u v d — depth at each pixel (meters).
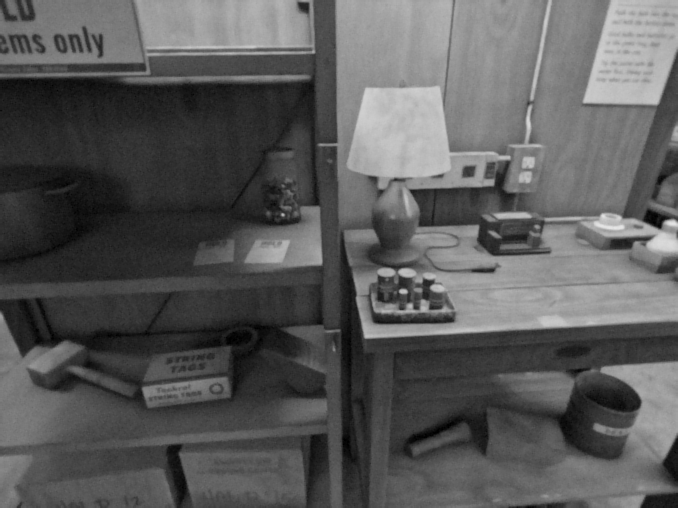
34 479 0.974
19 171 0.784
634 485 0.992
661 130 1.079
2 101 0.915
